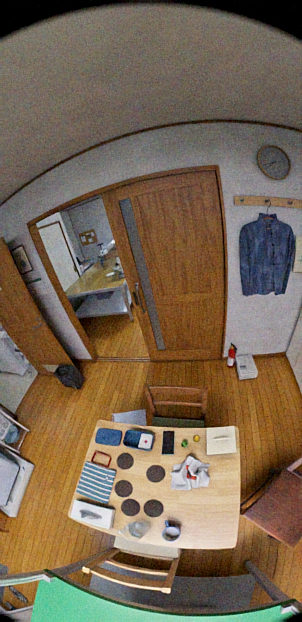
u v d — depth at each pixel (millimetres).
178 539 435
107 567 447
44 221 2598
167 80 265
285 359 1814
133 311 3423
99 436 973
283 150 630
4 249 1230
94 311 3282
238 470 659
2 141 355
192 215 1191
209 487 632
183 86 307
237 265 1352
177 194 1106
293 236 1021
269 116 440
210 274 1472
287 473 669
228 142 747
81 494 681
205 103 447
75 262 3605
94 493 683
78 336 2258
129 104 442
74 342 2355
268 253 1160
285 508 490
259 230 1072
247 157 786
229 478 640
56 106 303
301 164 663
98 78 206
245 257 1226
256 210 1032
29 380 2484
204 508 547
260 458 1104
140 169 1000
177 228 1279
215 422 1516
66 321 2120
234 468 675
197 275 1506
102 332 3100
